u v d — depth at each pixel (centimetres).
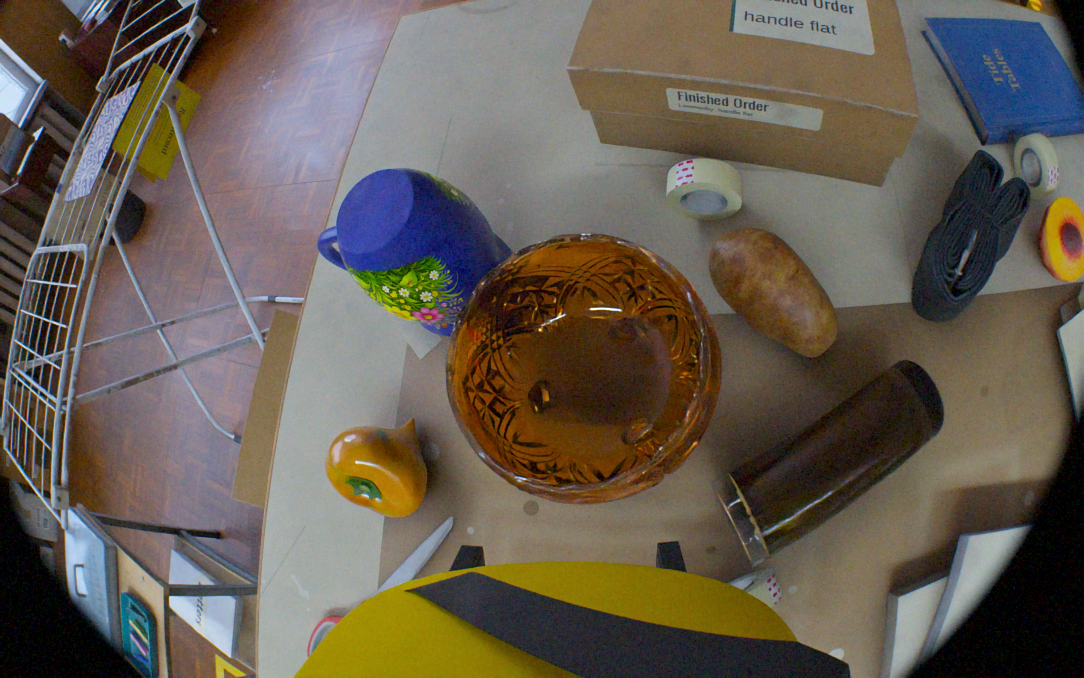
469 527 34.3
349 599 33.8
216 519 123.6
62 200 83.5
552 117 47.6
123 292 183.9
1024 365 24.7
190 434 139.6
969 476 23.6
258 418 91.0
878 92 28.0
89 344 90.9
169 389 150.7
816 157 35.5
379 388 41.4
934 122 35.4
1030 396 23.5
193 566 96.5
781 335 30.7
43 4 183.9
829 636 22.6
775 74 31.0
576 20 52.4
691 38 34.2
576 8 53.3
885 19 30.0
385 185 33.5
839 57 30.0
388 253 31.7
